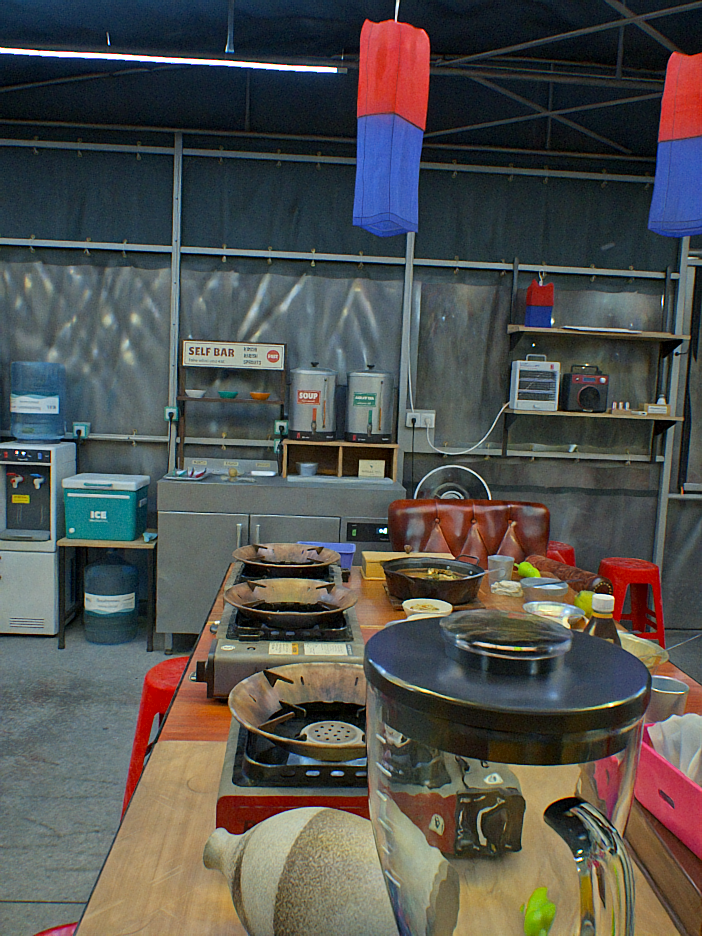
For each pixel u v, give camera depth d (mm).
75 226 4137
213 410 4256
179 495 3618
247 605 1506
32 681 3367
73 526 3792
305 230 4181
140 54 3091
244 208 4158
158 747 1171
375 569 2354
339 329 4246
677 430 4377
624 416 4047
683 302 4263
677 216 2256
